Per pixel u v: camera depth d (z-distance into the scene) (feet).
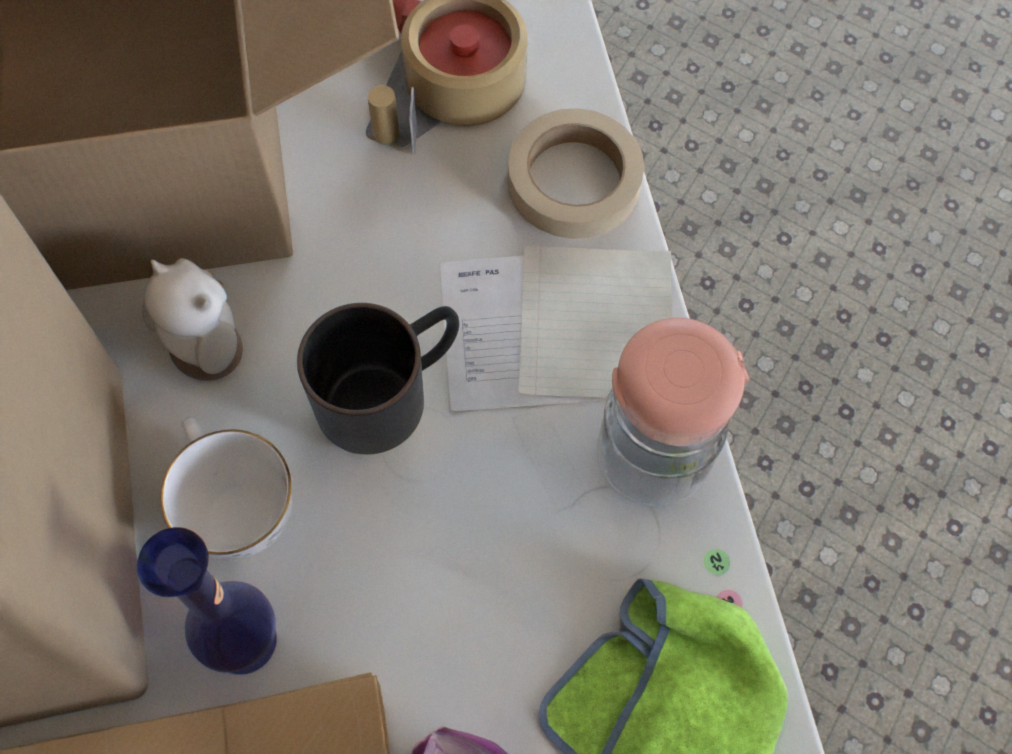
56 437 2.301
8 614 1.906
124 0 3.435
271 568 2.756
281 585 2.740
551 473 2.862
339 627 2.701
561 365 2.976
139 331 3.008
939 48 6.454
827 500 5.367
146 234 2.890
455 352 2.992
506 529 2.802
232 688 2.641
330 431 2.755
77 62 3.339
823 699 4.999
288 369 2.969
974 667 5.062
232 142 2.628
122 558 2.631
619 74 6.355
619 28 6.486
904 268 5.876
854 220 5.989
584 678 2.651
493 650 2.683
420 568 2.760
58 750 2.495
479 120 3.257
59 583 2.150
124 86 3.307
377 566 2.761
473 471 2.862
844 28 6.504
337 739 2.508
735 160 6.133
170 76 3.323
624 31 6.478
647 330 2.461
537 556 2.776
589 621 2.713
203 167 2.691
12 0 3.430
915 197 6.051
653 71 6.366
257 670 2.659
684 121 6.232
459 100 3.169
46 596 2.059
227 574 2.749
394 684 2.649
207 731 2.514
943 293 5.820
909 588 5.202
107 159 2.603
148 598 2.724
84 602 2.283
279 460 2.672
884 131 6.220
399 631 2.699
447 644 2.688
